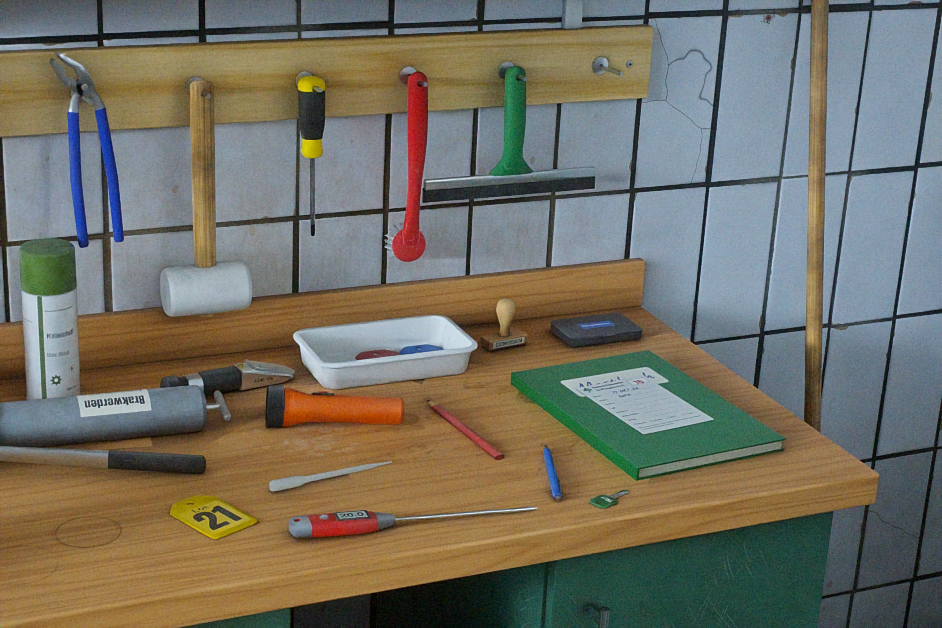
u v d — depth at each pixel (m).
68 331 1.997
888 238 2.614
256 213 2.174
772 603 2.024
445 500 1.844
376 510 1.815
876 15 2.457
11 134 1.989
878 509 2.812
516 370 2.197
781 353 2.609
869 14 2.454
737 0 2.353
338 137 2.182
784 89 2.437
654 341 2.316
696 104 2.386
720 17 2.351
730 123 2.420
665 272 2.467
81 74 1.966
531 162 2.311
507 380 2.165
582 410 2.048
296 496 1.837
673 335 2.341
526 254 2.360
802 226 2.538
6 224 2.049
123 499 1.811
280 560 1.704
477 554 1.764
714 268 2.500
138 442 1.944
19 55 1.960
